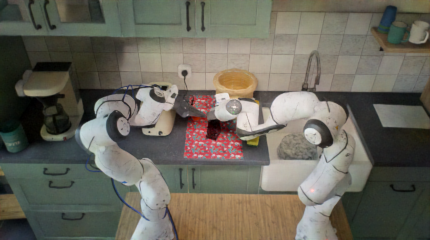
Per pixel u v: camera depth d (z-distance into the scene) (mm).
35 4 1655
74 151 1920
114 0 1645
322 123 1317
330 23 2076
